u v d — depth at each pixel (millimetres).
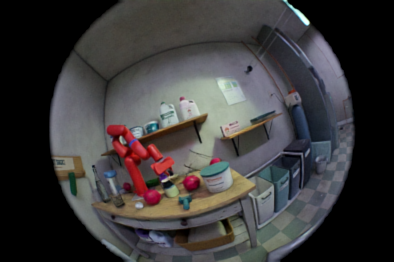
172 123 782
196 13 557
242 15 577
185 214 274
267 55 1286
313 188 384
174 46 1086
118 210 254
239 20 700
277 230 290
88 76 458
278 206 515
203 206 297
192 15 583
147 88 990
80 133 400
